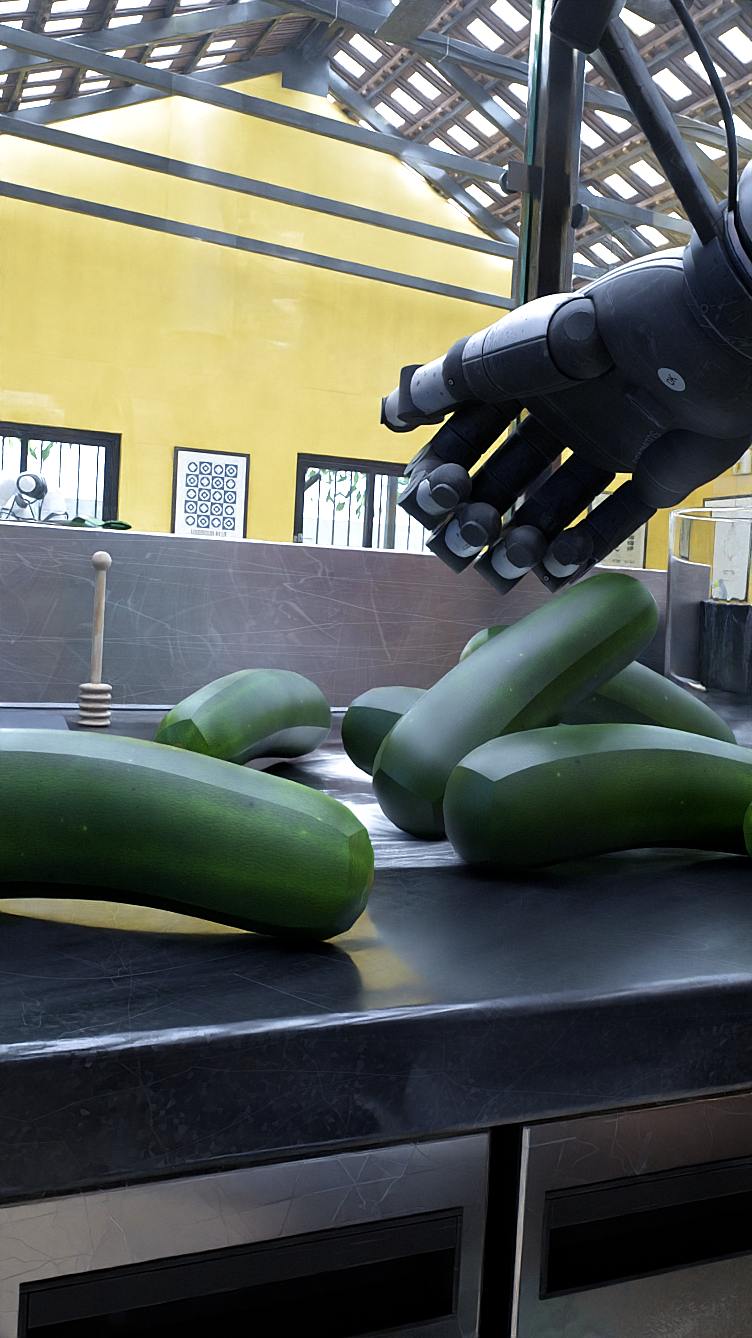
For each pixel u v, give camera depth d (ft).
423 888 1.184
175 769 0.968
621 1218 1.740
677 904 1.174
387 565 3.064
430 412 1.857
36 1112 0.725
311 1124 0.800
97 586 2.418
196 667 2.879
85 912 1.031
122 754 0.980
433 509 1.757
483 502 1.885
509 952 0.979
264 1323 1.482
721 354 1.431
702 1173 1.673
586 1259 1.668
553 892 1.197
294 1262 1.428
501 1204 1.597
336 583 3.010
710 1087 0.938
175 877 0.941
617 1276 1.629
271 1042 0.785
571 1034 0.880
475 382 1.704
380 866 1.273
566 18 1.254
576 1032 0.882
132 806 0.949
